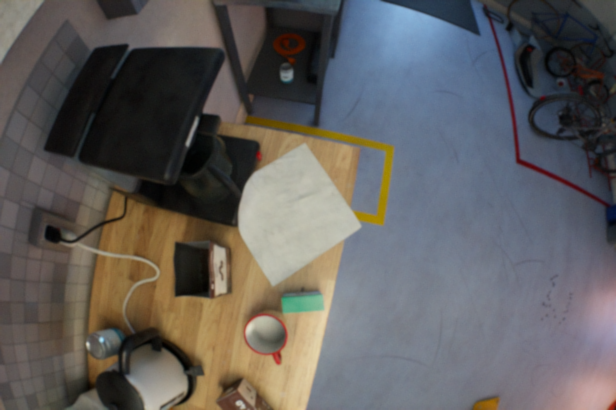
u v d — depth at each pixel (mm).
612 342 1349
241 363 563
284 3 835
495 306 1487
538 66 2017
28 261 348
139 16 528
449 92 1820
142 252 609
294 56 1570
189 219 632
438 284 1515
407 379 1380
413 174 1659
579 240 1607
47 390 316
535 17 1747
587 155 1806
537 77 1905
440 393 1354
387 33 1927
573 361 1352
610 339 1363
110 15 408
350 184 665
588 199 1701
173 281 598
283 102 1737
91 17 366
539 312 1473
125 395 333
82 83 317
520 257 1564
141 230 621
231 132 685
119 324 562
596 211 1680
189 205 600
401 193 1629
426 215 1605
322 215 645
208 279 569
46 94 332
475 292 1507
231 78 1345
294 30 1625
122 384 339
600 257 1578
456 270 1536
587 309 1465
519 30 2093
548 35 1884
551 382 1321
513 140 1764
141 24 553
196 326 577
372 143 1693
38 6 78
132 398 334
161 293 590
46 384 322
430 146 1708
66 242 384
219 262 526
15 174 296
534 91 1897
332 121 1717
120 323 563
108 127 311
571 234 1616
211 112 1228
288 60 1561
